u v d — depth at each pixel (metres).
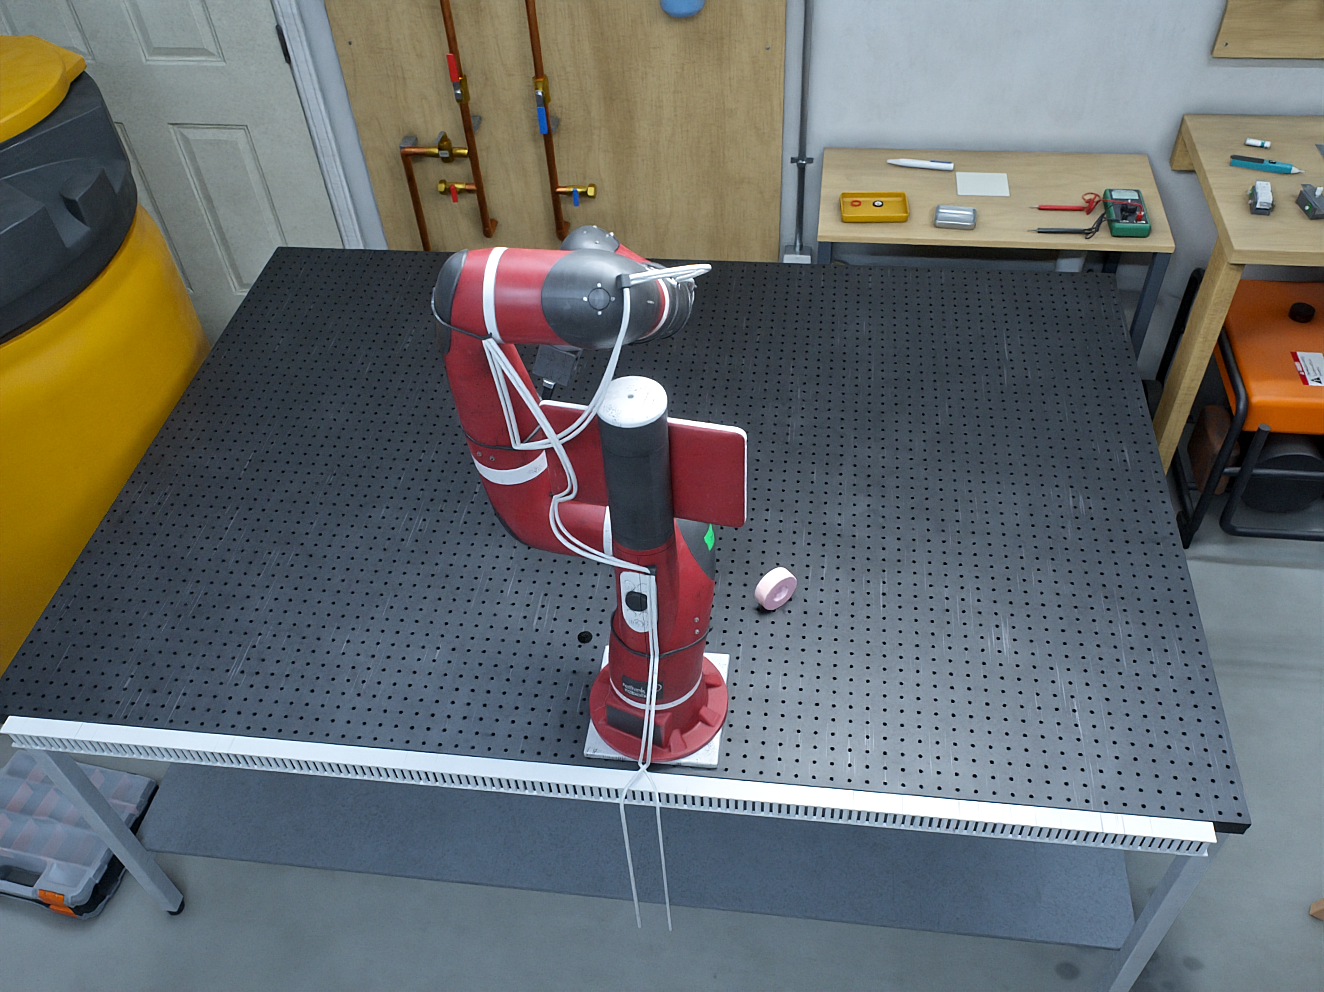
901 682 1.736
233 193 3.140
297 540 2.004
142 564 1.982
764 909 2.045
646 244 3.059
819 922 2.256
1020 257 2.956
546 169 2.934
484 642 1.827
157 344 2.378
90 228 2.144
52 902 2.290
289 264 2.614
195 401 2.286
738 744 1.673
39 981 2.250
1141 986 2.141
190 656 1.836
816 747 1.668
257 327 2.451
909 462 2.066
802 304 2.414
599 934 2.261
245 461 2.155
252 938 2.290
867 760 1.644
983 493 2.003
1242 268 2.305
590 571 1.921
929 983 2.164
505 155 2.920
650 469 1.312
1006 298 2.394
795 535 1.956
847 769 1.636
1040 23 2.524
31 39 2.355
